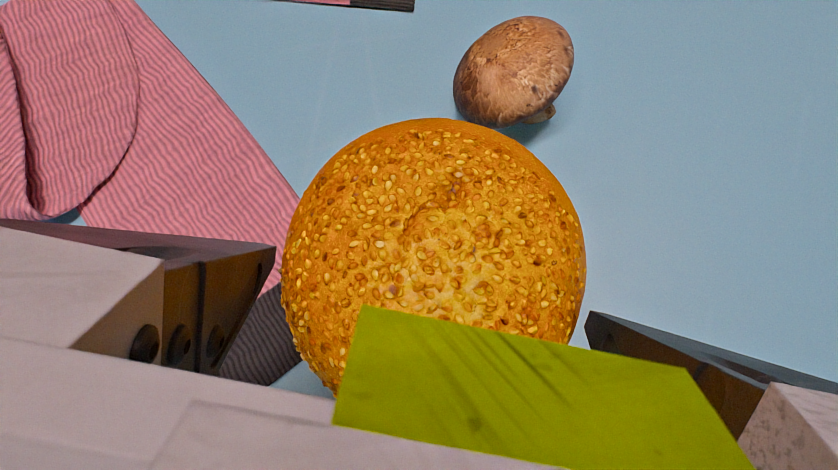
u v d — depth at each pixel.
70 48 0.246
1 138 0.222
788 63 0.231
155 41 0.250
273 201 0.223
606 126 0.228
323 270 0.114
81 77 0.243
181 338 0.076
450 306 0.107
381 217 0.113
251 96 0.243
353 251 0.112
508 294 0.109
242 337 0.207
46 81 0.243
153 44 0.250
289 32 0.251
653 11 0.243
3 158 0.219
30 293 0.056
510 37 0.204
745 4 0.241
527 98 0.200
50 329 0.051
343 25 0.251
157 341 0.066
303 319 0.117
